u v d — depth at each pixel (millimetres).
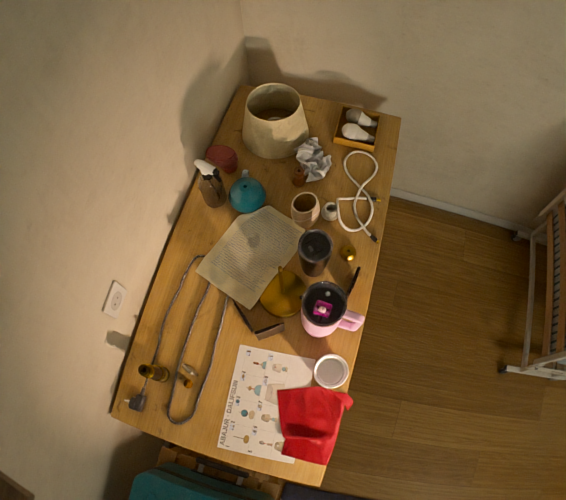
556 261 1485
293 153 1284
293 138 1231
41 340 654
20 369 592
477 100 1292
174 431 962
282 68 1455
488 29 994
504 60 1077
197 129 1197
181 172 1170
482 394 1662
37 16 428
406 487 1509
